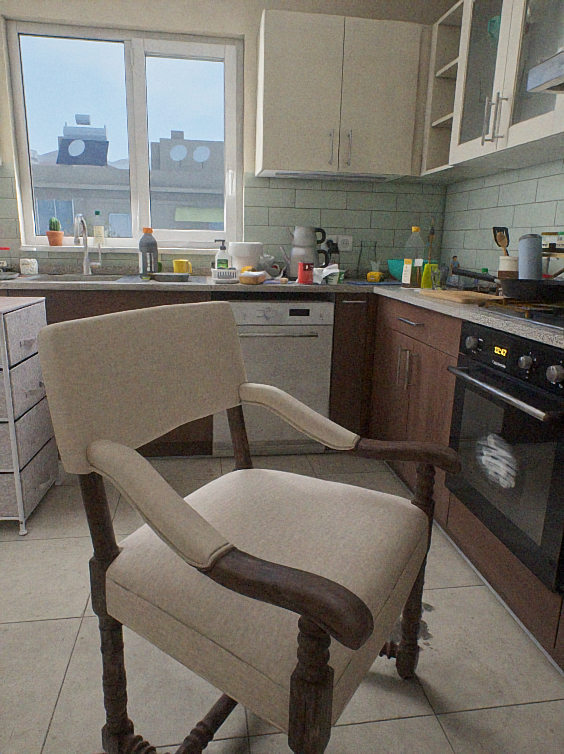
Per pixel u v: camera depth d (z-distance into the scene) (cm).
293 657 77.9
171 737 119.4
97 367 98.8
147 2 265.4
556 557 127.2
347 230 308.3
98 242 288.8
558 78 144.2
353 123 262.8
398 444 125.2
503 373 148.4
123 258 293.5
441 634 153.1
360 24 252.3
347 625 66.6
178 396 115.9
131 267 293.2
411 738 120.6
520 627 156.7
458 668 140.9
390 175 275.2
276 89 253.7
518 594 147.5
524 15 182.4
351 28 252.1
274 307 253.3
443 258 316.4
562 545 125.7
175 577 93.4
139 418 106.3
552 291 148.5
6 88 265.4
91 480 98.3
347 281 284.9
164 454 270.9
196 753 108.7
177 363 116.7
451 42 256.0
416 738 120.6
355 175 278.6
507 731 122.9
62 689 131.4
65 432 94.7
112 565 99.9
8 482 195.3
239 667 81.0
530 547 137.3
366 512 113.9
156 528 86.1
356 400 272.5
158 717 124.4
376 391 264.3
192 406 120.2
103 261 292.4
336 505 115.3
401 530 111.4
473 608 164.5
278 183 296.1
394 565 102.1
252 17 274.0
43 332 93.8
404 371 227.7
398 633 153.0
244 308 251.3
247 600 86.9
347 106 260.4
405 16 284.9
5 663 139.0
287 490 122.0
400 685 135.1
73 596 165.6
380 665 141.3
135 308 244.6
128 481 88.1
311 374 264.9
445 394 189.8
